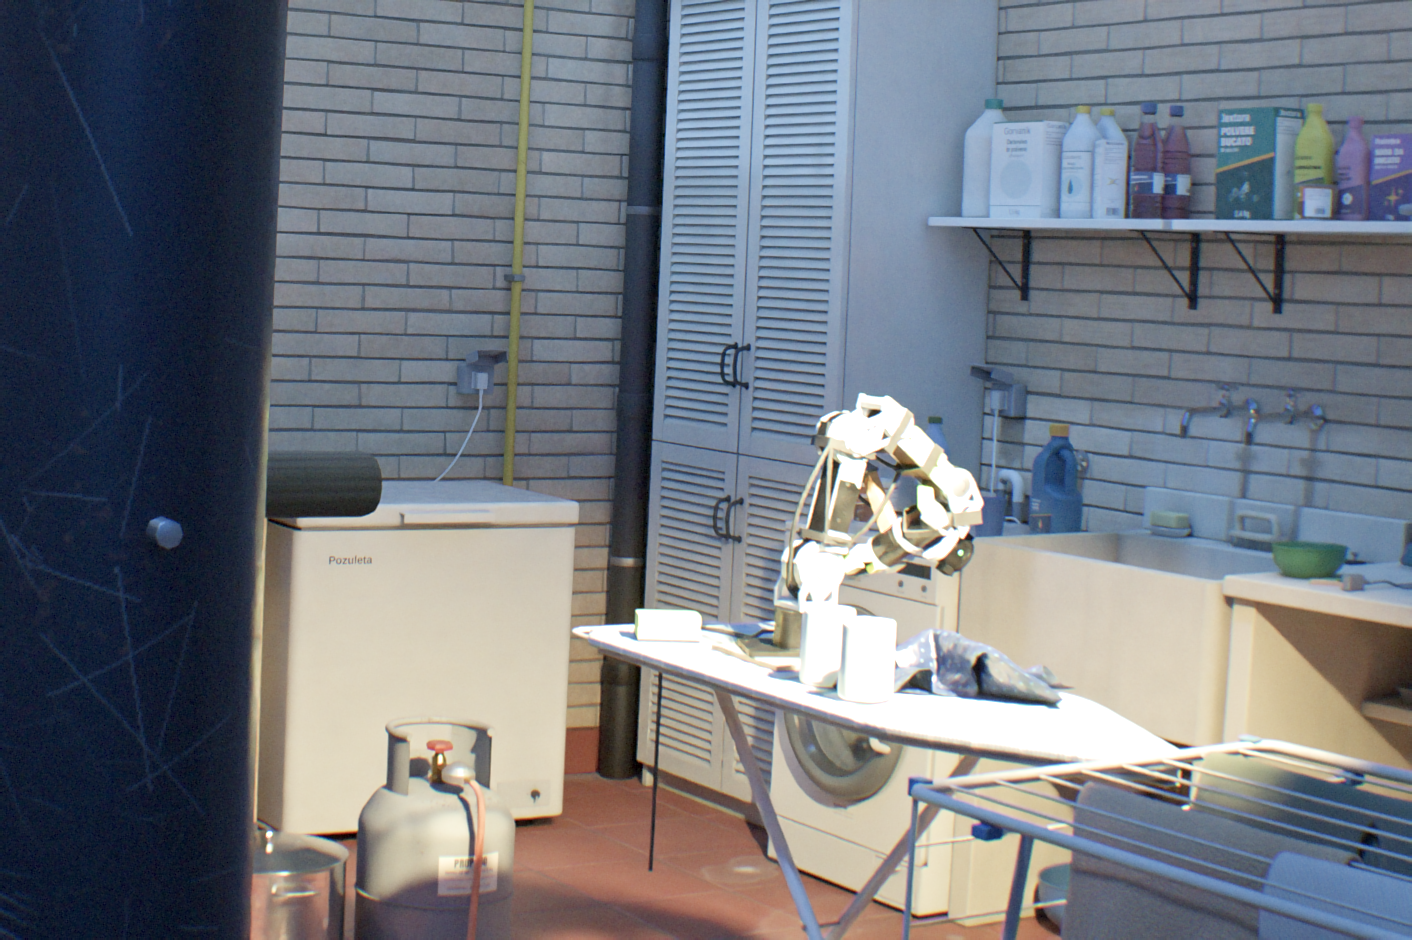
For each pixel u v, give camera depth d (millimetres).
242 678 653
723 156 6388
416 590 5797
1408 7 4909
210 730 641
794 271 6058
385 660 5754
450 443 6505
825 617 3308
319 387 6327
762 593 6079
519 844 5811
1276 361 5189
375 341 6406
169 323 634
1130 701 4696
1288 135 5056
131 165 631
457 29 6539
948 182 6026
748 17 6294
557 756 5973
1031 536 5285
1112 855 2269
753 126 6244
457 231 6528
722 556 6242
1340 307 5032
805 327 5991
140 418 630
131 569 628
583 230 6712
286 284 6290
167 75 635
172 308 634
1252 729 4459
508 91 6608
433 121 6500
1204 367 5387
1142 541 5324
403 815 4428
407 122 6462
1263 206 5055
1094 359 5721
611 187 6757
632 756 6629
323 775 5670
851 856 5421
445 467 6499
